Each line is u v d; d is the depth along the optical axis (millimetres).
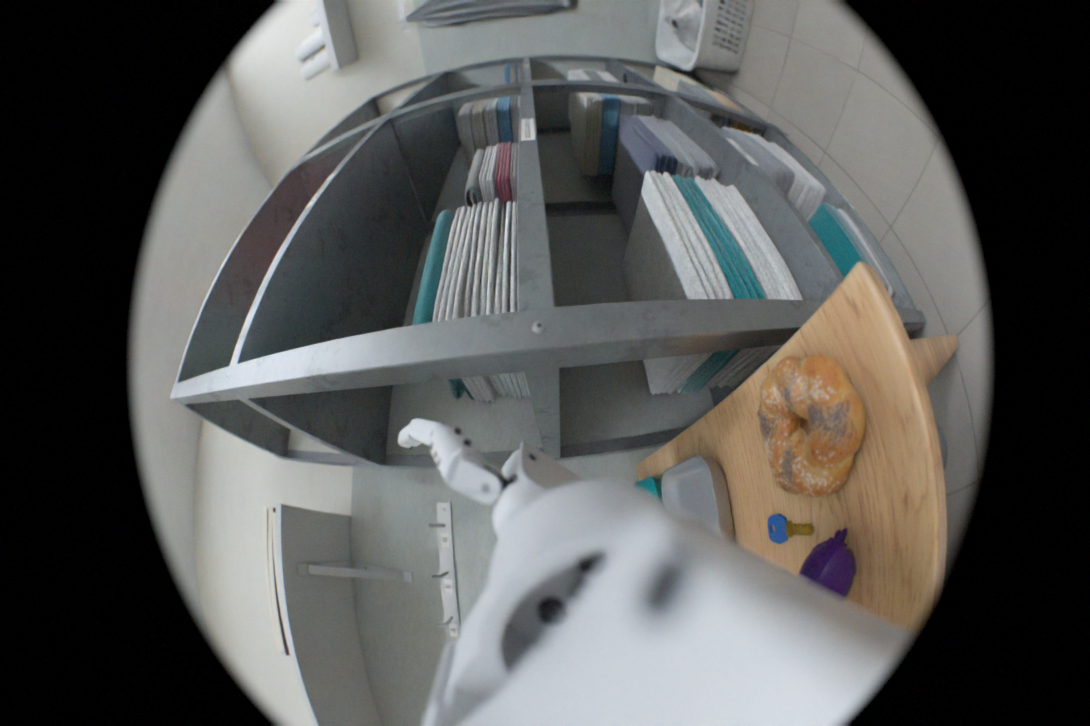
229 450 527
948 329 168
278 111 624
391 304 675
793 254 332
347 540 473
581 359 216
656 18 725
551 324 204
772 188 341
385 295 642
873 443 82
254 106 468
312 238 346
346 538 472
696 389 524
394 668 353
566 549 53
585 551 53
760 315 212
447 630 420
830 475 100
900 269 313
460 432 133
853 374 99
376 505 535
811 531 120
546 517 69
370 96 882
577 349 202
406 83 880
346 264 464
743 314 211
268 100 515
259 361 191
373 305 582
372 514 525
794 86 450
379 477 566
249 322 219
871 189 340
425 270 376
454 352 194
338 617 339
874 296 79
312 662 197
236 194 676
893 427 68
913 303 286
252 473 513
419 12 563
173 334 356
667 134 547
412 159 740
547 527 63
